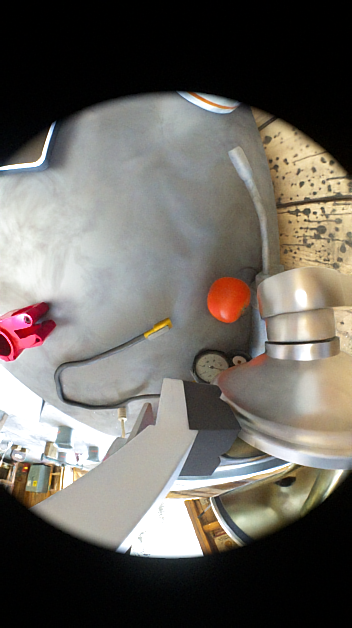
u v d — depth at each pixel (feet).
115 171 0.299
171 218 0.439
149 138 0.257
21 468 6.442
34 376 0.547
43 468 6.951
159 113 0.199
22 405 1.107
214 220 0.482
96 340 0.579
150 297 0.567
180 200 0.412
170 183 0.370
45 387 0.600
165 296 0.585
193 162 0.339
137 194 0.364
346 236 0.302
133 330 0.614
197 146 0.303
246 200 0.462
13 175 0.170
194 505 4.869
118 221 0.394
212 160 0.344
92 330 0.551
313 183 0.300
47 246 0.347
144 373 0.763
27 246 0.315
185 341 0.740
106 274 0.469
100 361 0.636
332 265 0.431
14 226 0.261
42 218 0.295
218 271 0.602
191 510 4.539
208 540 2.797
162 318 0.631
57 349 0.532
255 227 0.541
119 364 0.680
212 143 0.301
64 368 0.558
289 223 0.549
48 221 0.309
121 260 0.463
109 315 0.547
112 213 0.374
